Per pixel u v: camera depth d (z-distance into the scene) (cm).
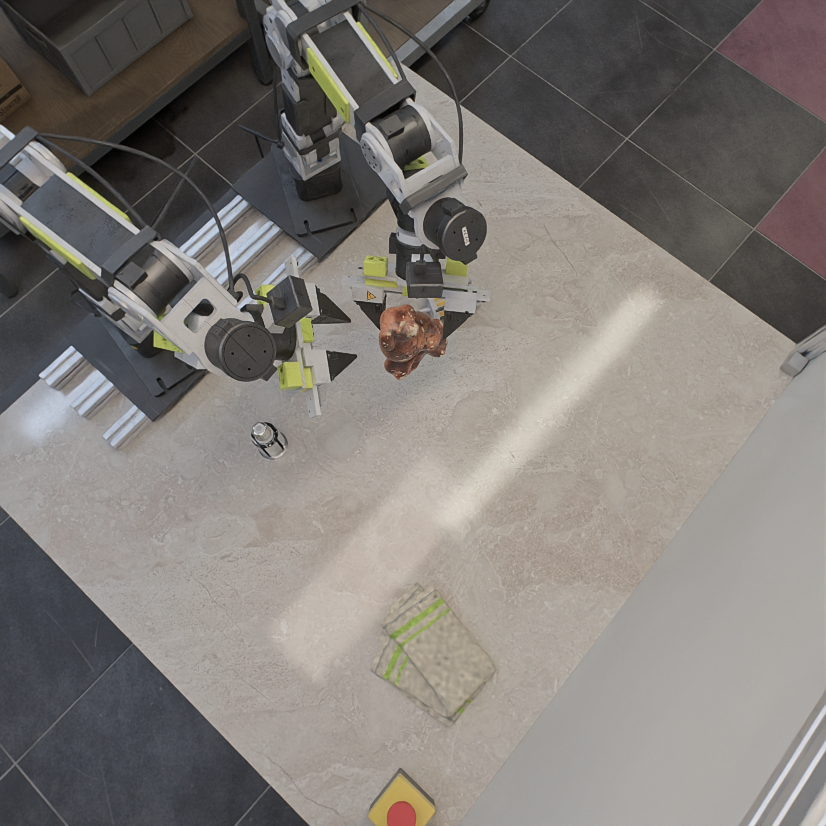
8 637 171.3
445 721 99.0
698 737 55.5
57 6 194.5
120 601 104.9
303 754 98.7
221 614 104.4
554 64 225.7
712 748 52.4
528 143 216.3
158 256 67.9
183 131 216.9
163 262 67.9
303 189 117.5
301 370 79.0
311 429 113.3
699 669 64.6
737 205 210.0
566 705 92.8
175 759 163.3
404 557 107.1
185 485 110.3
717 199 210.6
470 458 111.9
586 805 64.4
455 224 74.5
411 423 113.7
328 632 103.7
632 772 61.1
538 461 111.9
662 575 98.2
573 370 116.6
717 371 116.7
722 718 54.3
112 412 113.9
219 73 223.8
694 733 56.5
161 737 164.7
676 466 111.7
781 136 217.7
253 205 121.9
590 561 107.1
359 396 115.0
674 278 122.0
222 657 102.6
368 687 101.5
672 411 114.6
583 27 230.4
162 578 106.0
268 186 123.0
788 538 68.8
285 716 100.2
